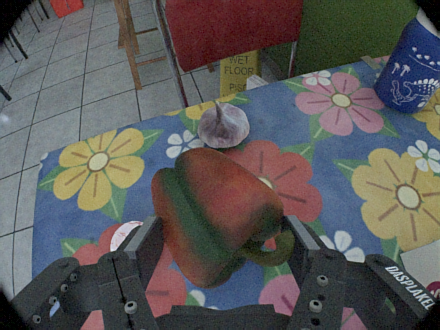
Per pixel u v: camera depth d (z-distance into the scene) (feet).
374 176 0.751
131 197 0.776
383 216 0.676
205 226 0.377
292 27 1.812
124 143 0.905
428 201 0.685
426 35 0.629
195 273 0.372
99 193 0.792
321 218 0.691
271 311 0.200
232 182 0.384
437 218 0.651
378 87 0.927
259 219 0.364
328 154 0.811
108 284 0.204
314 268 0.251
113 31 6.510
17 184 3.792
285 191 0.748
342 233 0.662
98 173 0.838
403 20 1.742
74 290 0.242
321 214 0.698
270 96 0.986
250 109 0.953
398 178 0.738
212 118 0.771
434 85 0.736
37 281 0.216
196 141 0.884
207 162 0.434
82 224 0.734
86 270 0.268
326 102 0.945
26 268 2.975
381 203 0.699
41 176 0.851
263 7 1.626
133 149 0.885
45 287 0.209
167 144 0.886
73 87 5.157
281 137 0.865
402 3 1.656
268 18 1.705
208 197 0.381
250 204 0.364
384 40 2.052
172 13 1.420
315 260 0.266
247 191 0.374
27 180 3.821
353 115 0.900
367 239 0.645
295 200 0.729
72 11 7.966
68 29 7.080
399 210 0.680
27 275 2.918
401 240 0.631
